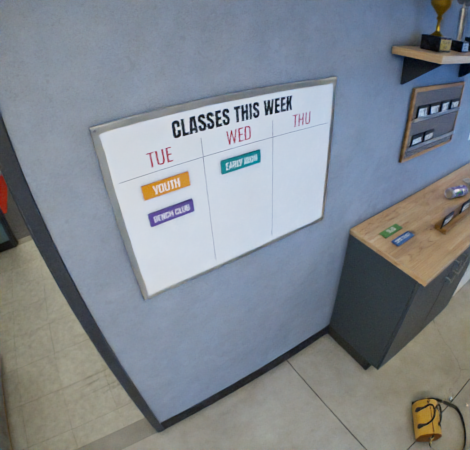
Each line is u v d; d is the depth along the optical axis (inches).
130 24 24.62
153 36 26.24
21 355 77.40
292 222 49.51
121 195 32.11
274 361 73.14
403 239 56.99
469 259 67.90
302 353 77.80
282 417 64.67
